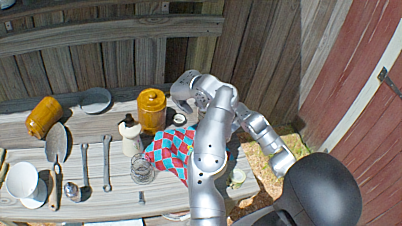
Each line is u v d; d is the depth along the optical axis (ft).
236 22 4.006
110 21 2.690
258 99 5.722
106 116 2.864
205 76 1.745
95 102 2.973
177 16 2.950
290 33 4.479
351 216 0.814
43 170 2.182
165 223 3.938
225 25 3.998
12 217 1.698
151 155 2.539
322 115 5.703
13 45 2.378
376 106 4.016
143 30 2.924
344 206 0.822
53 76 3.090
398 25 3.186
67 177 2.204
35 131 2.284
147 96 2.563
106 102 3.004
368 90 4.194
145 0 2.204
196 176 1.435
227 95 1.637
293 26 4.365
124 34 2.881
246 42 4.385
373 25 3.795
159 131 2.645
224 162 1.455
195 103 2.177
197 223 1.274
